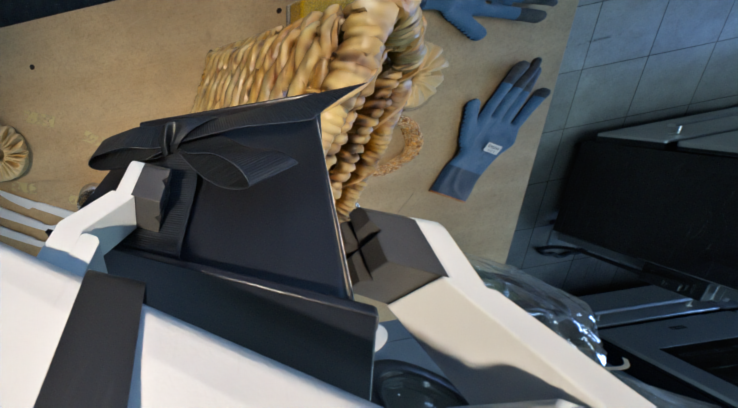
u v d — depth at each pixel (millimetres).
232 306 66
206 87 370
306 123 107
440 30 389
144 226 83
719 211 1045
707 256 1084
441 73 387
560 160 1382
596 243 1341
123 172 137
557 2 364
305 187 79
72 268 57
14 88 405
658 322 1392
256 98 243
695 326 1347
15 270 51
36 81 402
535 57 403
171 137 110
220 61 335
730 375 1378
